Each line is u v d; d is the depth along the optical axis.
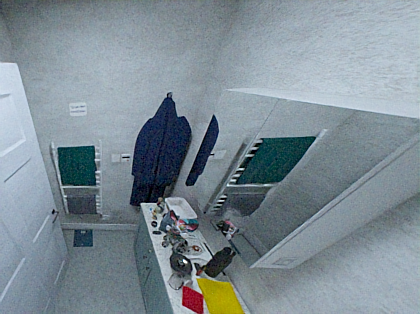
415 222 0.379
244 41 0.823
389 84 0.412
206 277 0.928
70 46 1.058
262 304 0.744
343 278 0.493
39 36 1.042
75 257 1.962
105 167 1.625
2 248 0.773
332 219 0.450
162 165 1.413
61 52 1.083
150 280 1.260
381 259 0.426
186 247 1.088
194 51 1.015
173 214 0.987
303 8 0.584
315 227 0.475
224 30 0.944
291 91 0.602
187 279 0.928
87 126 1.381
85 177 1.618
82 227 2.275
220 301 0.821
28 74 1.182
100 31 0.999
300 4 0.592
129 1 0.910
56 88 1.221
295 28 0.608
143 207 1.432
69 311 1.520
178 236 0.984
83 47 1.055
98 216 2.117
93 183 1.646
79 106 1.285
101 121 1.343
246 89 0.722
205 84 1.116
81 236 2.179
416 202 0.378
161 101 1.207
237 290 0.881
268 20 0.705
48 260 1.318
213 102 1.054
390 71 0.410
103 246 2.052
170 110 1.155
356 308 0.469
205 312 0.799
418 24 0.373
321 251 0.542
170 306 0.879
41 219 1.131
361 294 0.459
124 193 1.820
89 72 1.138
